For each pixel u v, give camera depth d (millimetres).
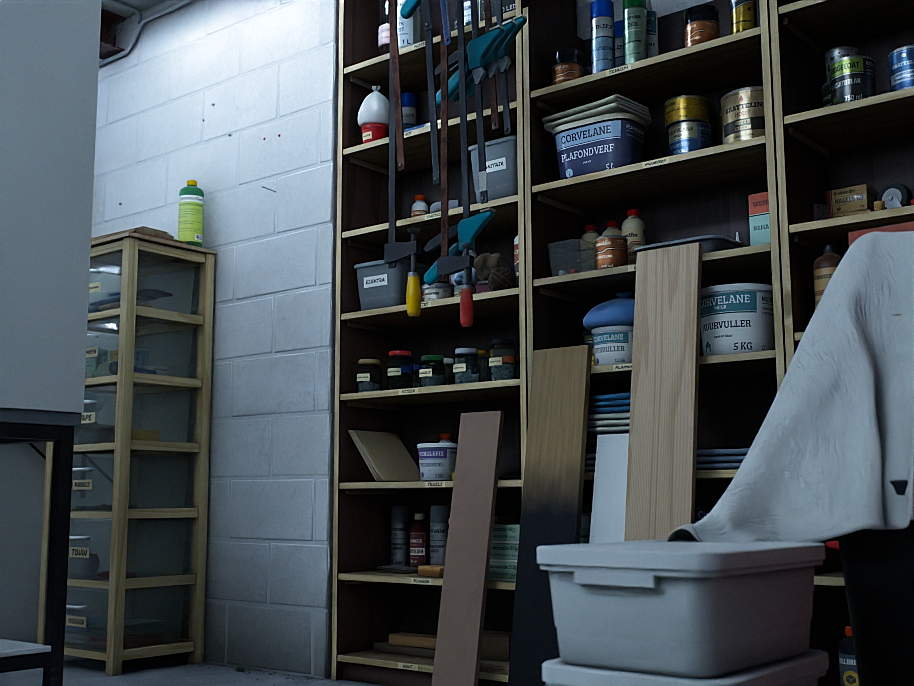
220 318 3779
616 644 1426
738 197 2921
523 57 3068
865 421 1657
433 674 2895
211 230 3864
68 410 2381
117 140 4300
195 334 3859
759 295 2645
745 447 2833
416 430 3543
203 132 3958
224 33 3942
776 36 2595
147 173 4146
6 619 3963
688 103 2886
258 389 3615
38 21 2413
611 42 2985
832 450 1684
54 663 2318
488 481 2964
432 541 3263
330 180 3507
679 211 3028
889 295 1740
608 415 2791
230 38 3917
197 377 3746
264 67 3781
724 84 2945
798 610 1543
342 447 3369
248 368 3658
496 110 2734
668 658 1376
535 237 2998
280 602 3441
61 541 2356
